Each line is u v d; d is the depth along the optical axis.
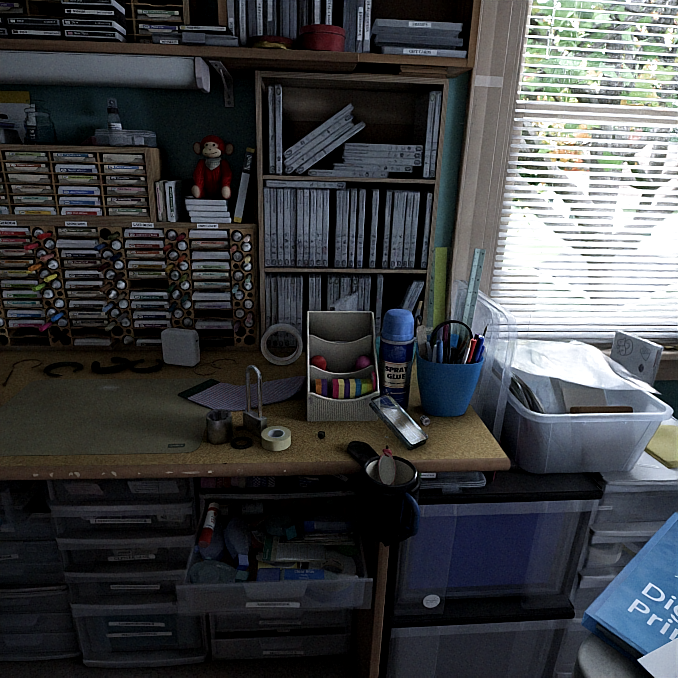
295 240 1.172
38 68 0.929
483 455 0.832
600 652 0.535
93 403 0.967
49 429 0.869
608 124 1.284
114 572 1.120
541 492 0.926
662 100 1.274
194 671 1.224
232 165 1.239
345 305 1.053
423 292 1.248
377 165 1.127
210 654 1.268
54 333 1.222
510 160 1.341
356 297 1.112
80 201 1.113
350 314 0.994
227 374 1.120
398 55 1.049
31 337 1.275
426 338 0.933
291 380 1.088
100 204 1.120
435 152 1.124
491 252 1.354
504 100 1.222
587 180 1.342
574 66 1.243
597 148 1.309
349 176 1.128
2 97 1.146
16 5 0.981
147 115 1.186
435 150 1.122
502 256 1.394
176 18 1.026
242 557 0.941
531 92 1.250
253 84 1.181
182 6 1.014
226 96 1.182
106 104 1.171
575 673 0.533
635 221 1.389
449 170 1.282
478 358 0.930
